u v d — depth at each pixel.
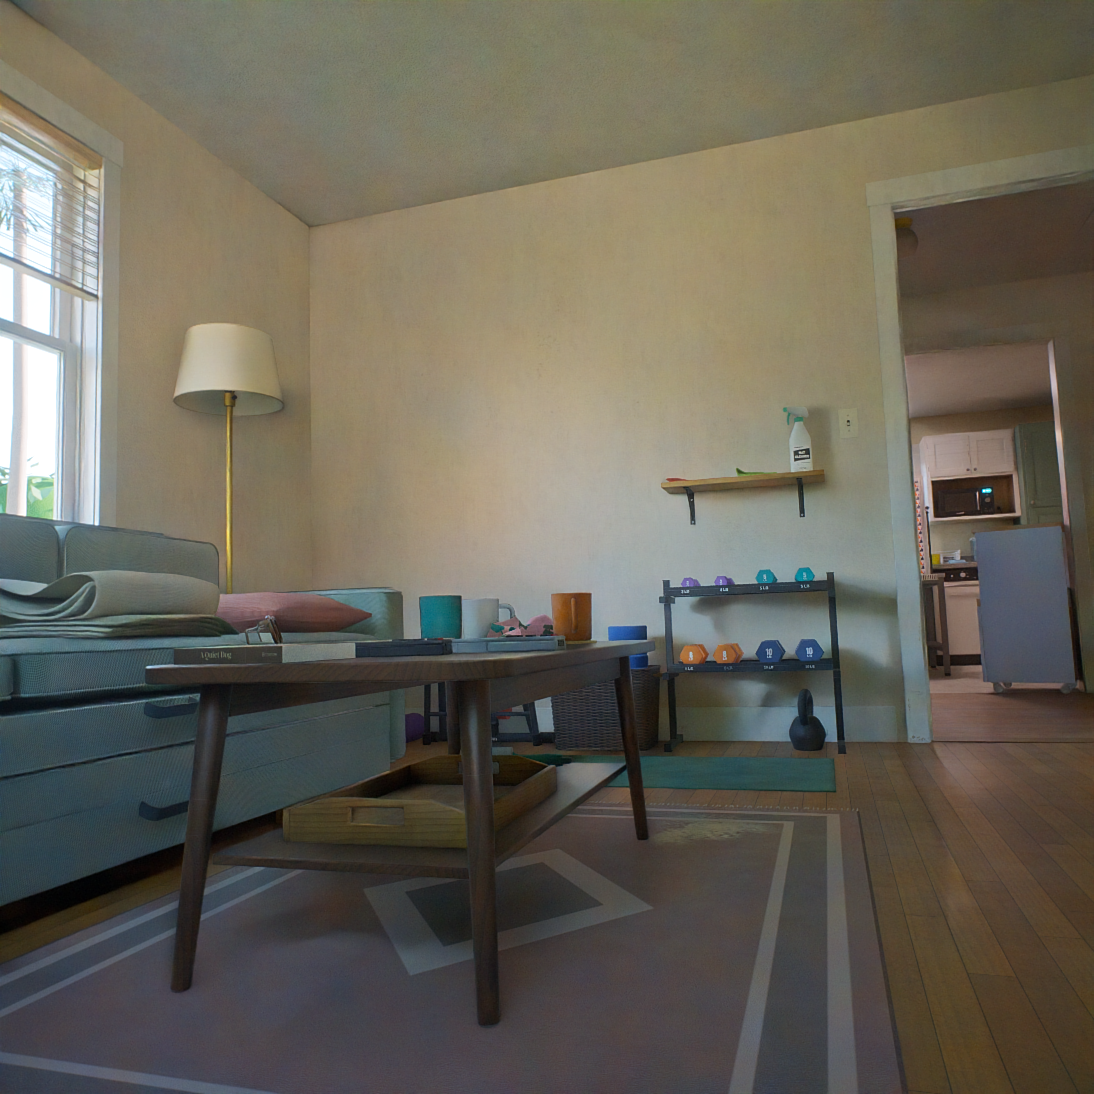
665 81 3.174
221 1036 1.006
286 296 3.993
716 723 3.425
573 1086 0.871
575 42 2.946
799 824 1.955
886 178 3.411
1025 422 8.378
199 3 2.708
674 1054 0.929
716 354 3.559
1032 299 5.167
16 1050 0.988
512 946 1.261
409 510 3.926
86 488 2.871
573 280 3.775
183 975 1.139
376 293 4.069
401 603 2.711
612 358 3.693
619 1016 1.024
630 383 3.660
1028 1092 0.844
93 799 1.545
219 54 2.947
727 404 3.528
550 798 1.502
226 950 1.284
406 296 4.019
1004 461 8.030
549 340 3.786
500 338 3.858
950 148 3.347
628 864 1.674
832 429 3.396
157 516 3.130
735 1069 0.894
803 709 3.058
